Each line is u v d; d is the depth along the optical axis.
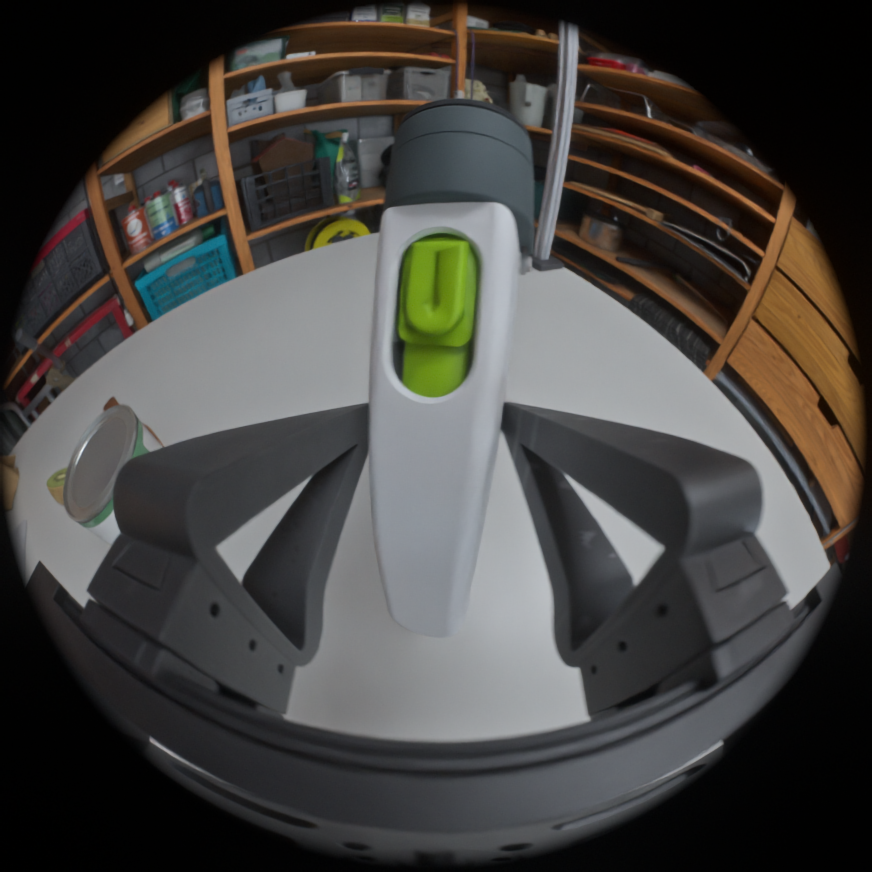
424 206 0.066
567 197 1.068
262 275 0.438
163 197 0.493
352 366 0.295
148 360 0.319
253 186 0.665
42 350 0.345
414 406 0.078
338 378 0.285
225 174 0.559
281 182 0.737
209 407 0.264
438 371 0.080
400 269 0.086
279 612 0.056
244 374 0.291
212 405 0.266
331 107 0.554
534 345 0.320
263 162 0.639
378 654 0.155
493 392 0.074
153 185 0.613
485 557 0.193
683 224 0.862
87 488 0.107
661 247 1.038
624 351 0.327
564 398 0.276
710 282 0.901
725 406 0.284
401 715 0.132
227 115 0.438
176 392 0.278
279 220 0.814
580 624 0.054
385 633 0.163
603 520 0.206
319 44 0.376
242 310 0.371
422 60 0.505
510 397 0.275
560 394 0.279
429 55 0.493
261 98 0.415
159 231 0.565
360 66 0.521
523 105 0.672
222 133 0.439
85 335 0.796
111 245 0.444
